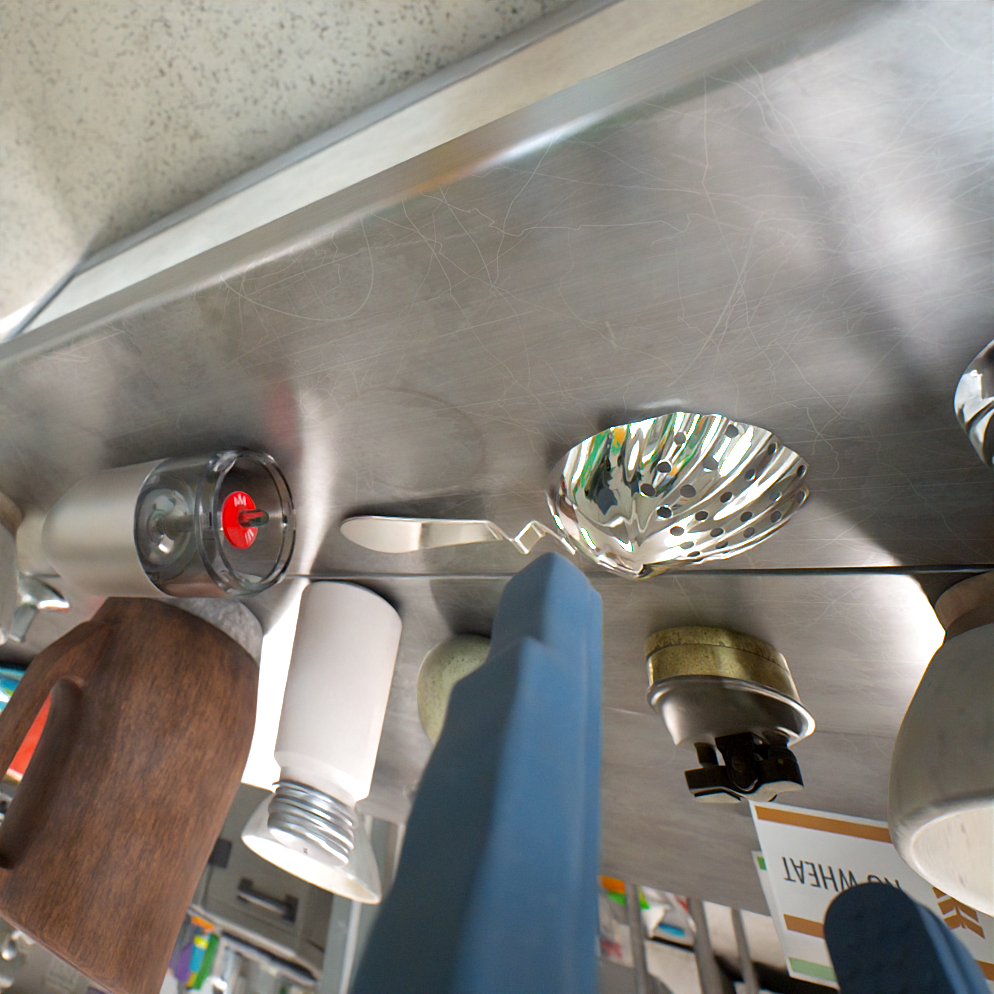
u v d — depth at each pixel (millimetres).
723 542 204
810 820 290
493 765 67
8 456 364
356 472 252
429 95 928
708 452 173
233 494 249
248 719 336
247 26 1061
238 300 215
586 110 144
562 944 53
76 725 311
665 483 177
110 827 276
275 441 259
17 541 451
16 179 1495
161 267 1065
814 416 164
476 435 215
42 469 358
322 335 211
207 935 2880
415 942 53
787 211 136
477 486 231
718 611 227
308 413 240
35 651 645
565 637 92
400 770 468
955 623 175
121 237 1490
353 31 1004
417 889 60
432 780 75
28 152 1426
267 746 557
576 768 71
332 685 269
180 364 250
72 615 517
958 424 151
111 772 291
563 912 55
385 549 273
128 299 254
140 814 282
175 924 277
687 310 159
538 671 82
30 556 461
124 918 259
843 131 123
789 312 150
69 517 280
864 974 86
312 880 523
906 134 119
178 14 1091
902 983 81
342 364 217
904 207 127
